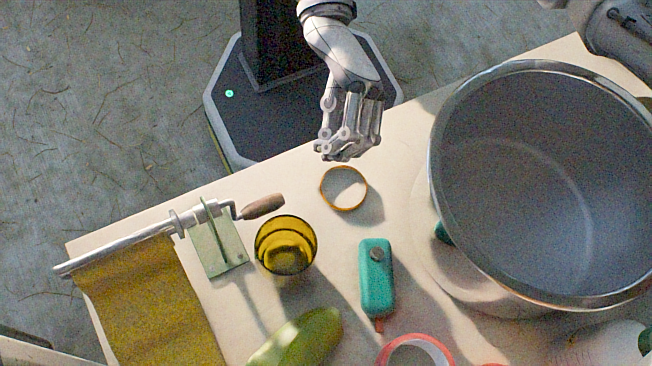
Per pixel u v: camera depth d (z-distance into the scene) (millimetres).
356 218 788
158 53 1896
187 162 1766
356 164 817
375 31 1998
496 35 2034
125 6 1952
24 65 1841
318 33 628
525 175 831
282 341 671
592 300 588
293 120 1557
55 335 1554
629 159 715
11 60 1843
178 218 631
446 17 2045
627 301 591
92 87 1832
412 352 729
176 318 666
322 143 640
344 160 650
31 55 1856
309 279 752
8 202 1676
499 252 786
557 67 688
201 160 1772
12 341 657
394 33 2002
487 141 845
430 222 687
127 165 1746
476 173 826
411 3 2054
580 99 717
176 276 675
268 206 717
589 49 666
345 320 737
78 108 1802
